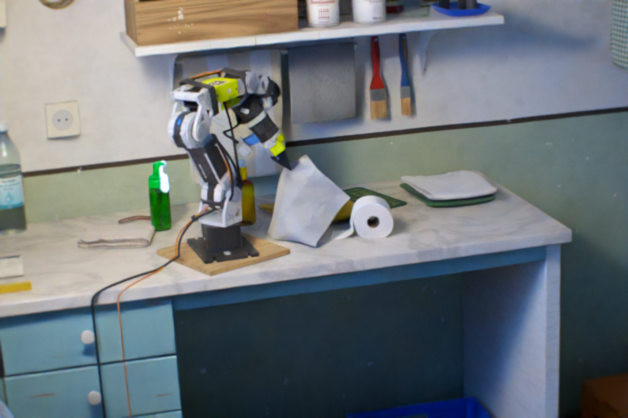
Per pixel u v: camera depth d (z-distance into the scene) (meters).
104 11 3.463
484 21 3.438
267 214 3.520
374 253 3.180
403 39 3.673
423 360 3.962
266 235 3.350
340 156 3.734
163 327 3.090
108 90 3.519
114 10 3.470
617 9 3.627
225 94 3.104
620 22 3.621
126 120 3.552
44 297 2.985
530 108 3.848
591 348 4.107
